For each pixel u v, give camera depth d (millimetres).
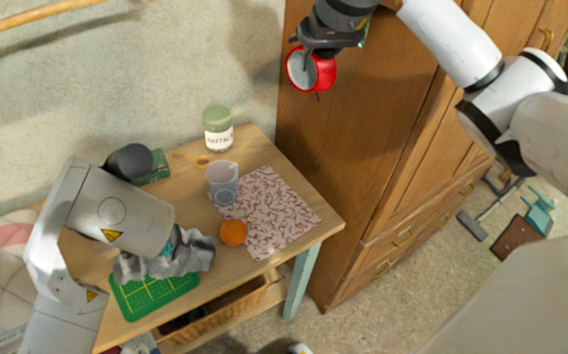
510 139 283
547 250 77
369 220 832
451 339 65
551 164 222
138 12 596
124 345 1003
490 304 70
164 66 723
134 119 772
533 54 277
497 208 1892
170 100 799
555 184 233
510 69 297
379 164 718
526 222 1807
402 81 569
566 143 201
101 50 604
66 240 661
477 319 67
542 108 248
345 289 1213
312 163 980
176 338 933
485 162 1216
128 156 268
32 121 604
